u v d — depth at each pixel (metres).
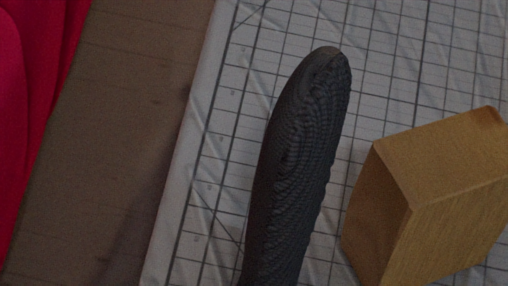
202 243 1.035
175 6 2.426
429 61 1.172
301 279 1.025
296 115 0.759
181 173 1.073
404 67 1.164
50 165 2.189
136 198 2.168
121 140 2.234
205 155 1.086
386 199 0.936
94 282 2.066
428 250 0.977
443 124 0.953
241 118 1.112
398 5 1.208
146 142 2.237
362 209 0.979
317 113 0.760
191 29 2.397
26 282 2.052
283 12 1.188
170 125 2.264
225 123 1.107
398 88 1.149
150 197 2.172
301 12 1.190
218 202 1.060
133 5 2.418
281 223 0.812
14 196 1.788
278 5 1.192
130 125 2.255
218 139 1.097
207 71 1.138
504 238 1.067
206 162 1.082
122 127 2.251
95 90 2.292
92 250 2.100
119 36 2.370
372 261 0.989
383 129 1.121
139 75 2.321
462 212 0.948
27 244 2.093
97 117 2.258
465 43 1.189
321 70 0.772
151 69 2.332
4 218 1.738
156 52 2.357
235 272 1.023
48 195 2.153
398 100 1.141
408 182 0.917
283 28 1.176
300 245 0.866
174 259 1.024
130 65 2.333
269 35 1.170
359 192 0.975
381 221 0.953
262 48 1.160
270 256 0.848
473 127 0.955
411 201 0.907
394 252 0.951
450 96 1.150
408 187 0.914
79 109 2.264
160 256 1.024
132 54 2.348
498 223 0.997
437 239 0.968
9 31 1.576
